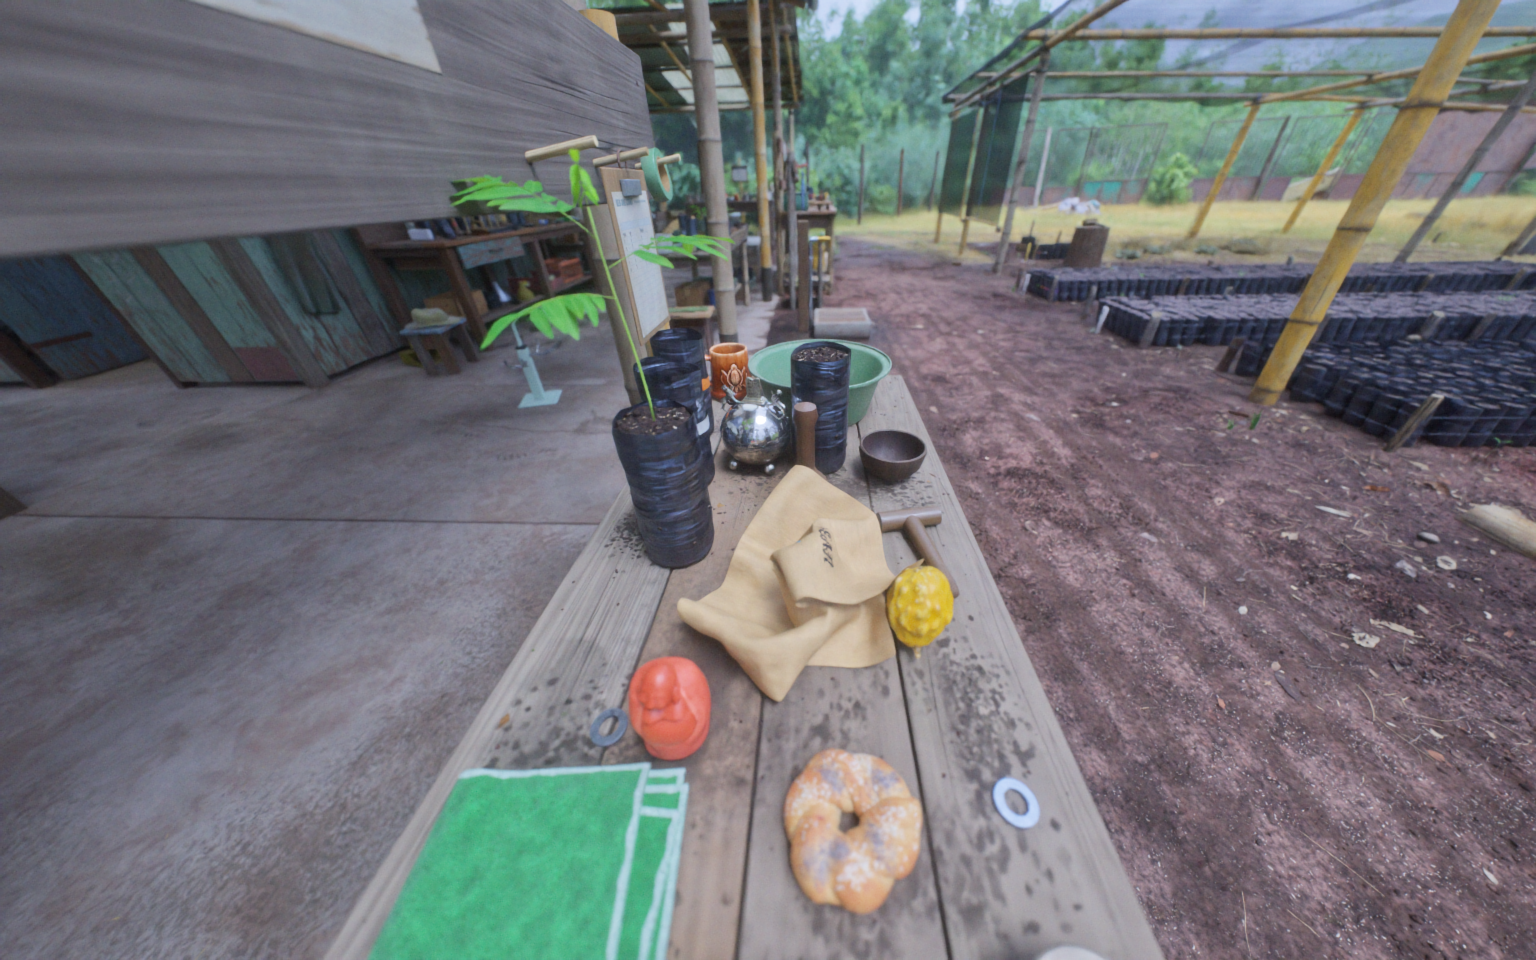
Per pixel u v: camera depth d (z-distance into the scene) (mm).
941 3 24627
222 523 1601
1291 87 6245
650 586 490
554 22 480
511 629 1180
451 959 242
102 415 2453
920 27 32215
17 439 2226
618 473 1816
